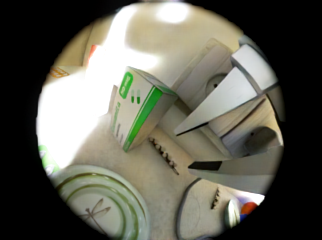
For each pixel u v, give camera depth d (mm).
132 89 51
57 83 59
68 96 71
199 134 141
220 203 96
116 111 72
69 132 53
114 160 74
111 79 74
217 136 85
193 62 66
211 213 70
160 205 61
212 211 74
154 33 95
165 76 129
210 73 58
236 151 69
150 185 76
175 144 164
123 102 61
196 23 58
